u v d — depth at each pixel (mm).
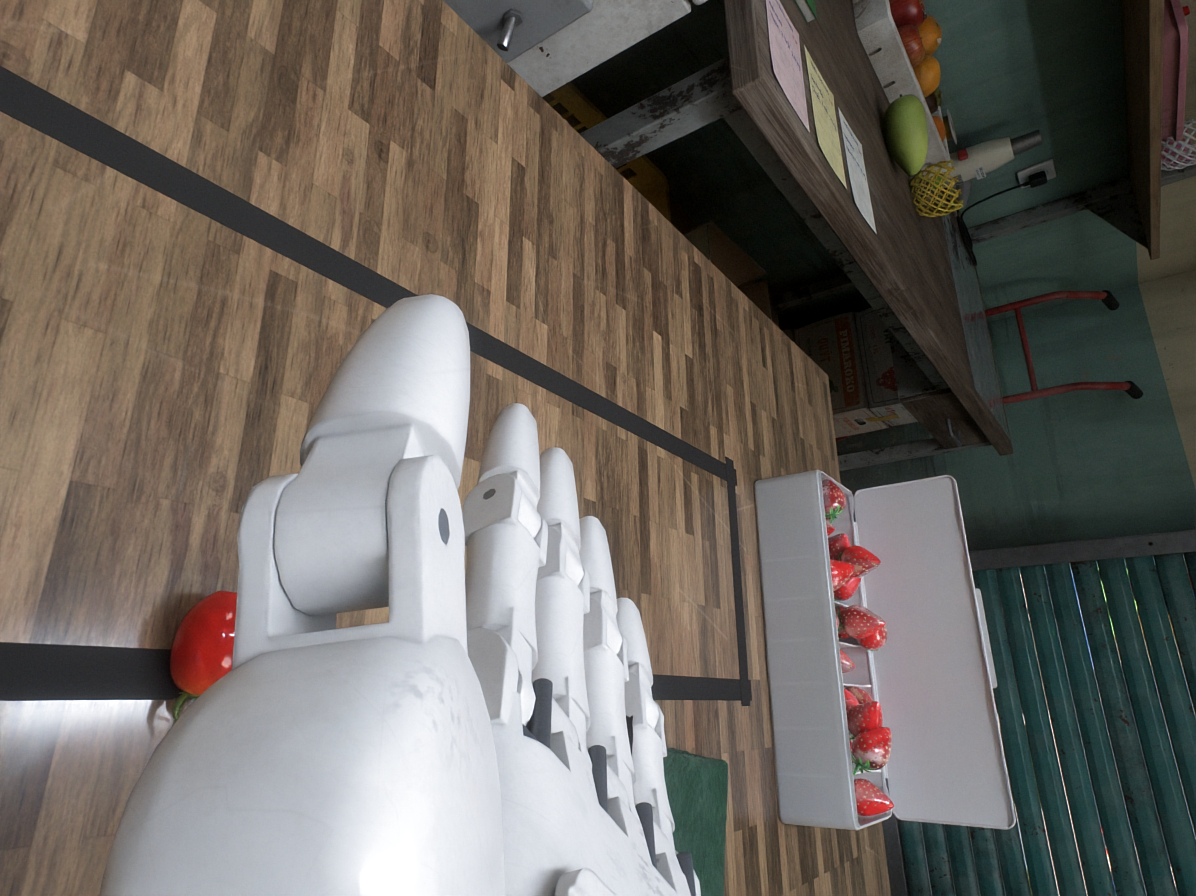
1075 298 2475
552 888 87
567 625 146
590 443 553
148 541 290
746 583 728
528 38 723
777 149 851
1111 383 2372
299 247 374
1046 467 2664
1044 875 2356
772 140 837
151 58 331
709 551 677
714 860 564
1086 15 1554
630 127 868
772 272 2487
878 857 874
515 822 91
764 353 900
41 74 293
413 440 65
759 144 902
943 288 1564
